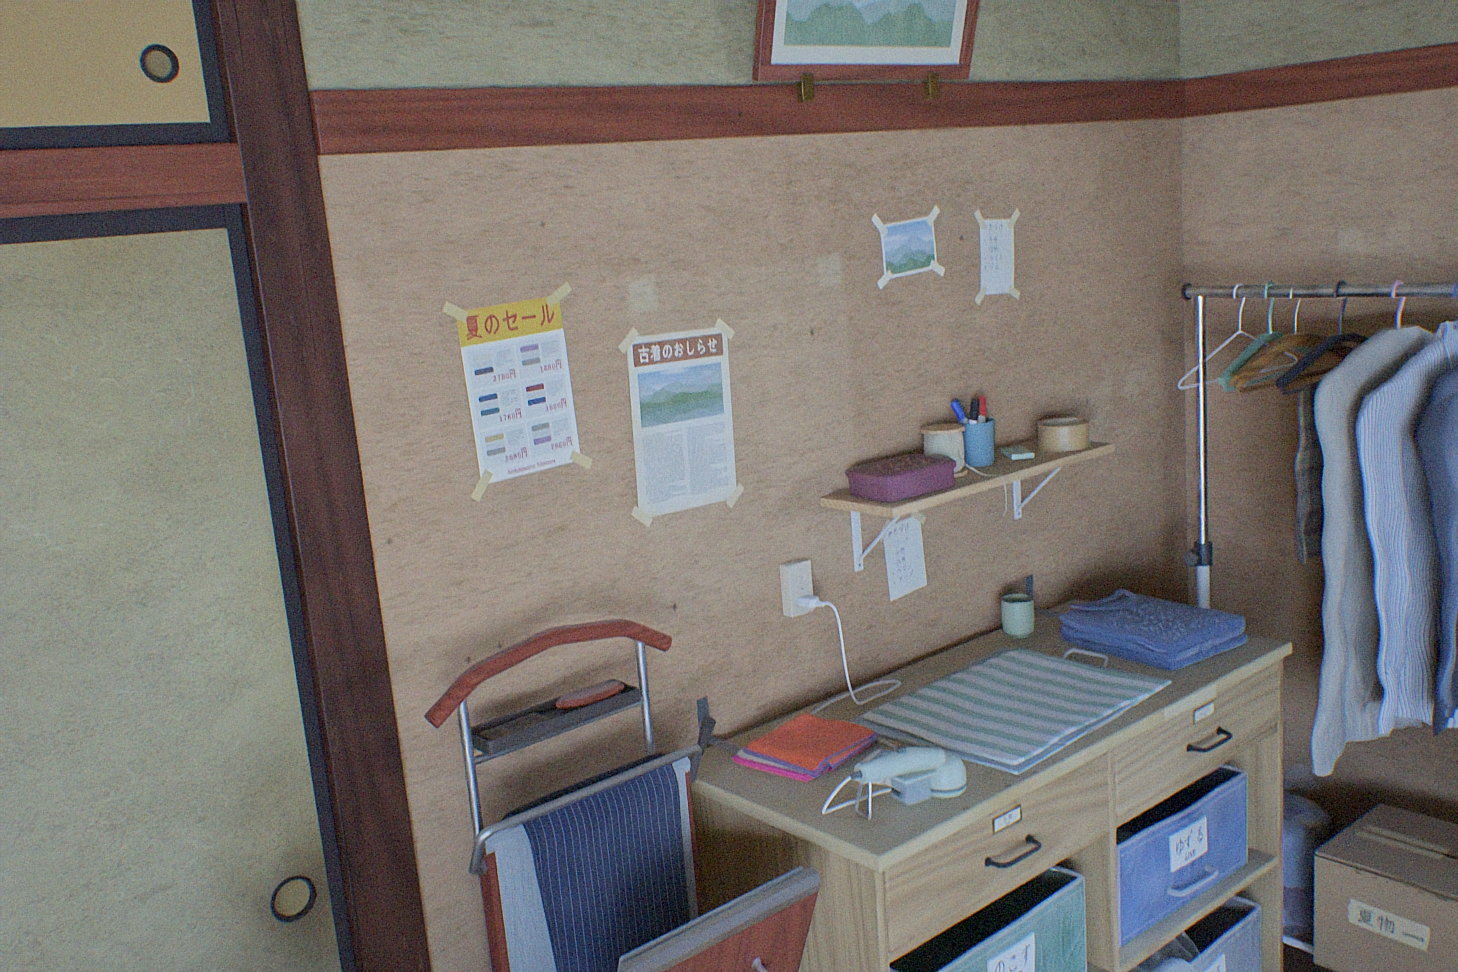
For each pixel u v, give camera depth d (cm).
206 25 172.0
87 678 170.9
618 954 201.2
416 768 201.2
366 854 196.0
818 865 201.3
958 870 203.5
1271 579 316.7
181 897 181.5
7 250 160.2
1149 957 263.5
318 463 185.2
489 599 206.3
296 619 187.8
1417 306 279.7
